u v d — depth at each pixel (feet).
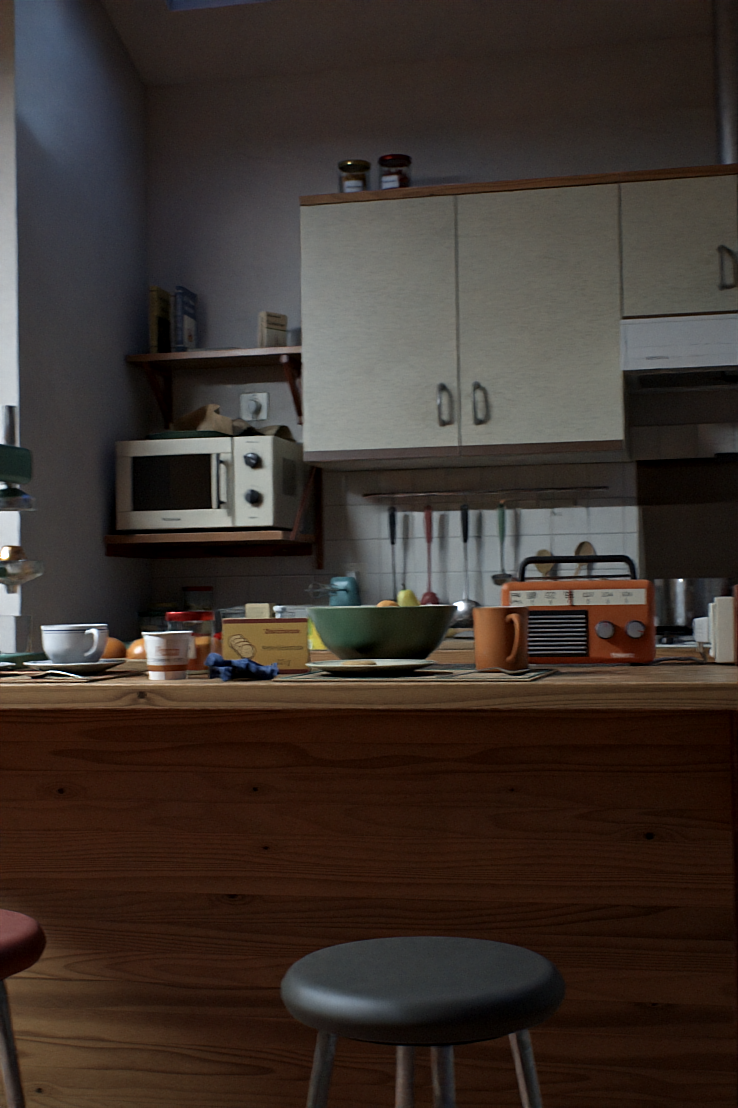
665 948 7.226
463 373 13.112
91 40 13.622
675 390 13.670
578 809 7.330
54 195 12.757
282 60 14.477
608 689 6.400
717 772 7.193
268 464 13.341
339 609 7.666
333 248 13.389
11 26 12.069
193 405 14.775
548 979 5.158
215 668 6.997
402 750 7.523
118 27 14.190
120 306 14.172
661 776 7.249
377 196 13.314
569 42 14.004
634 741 7.280
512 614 6.990
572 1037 7.310
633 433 13.838
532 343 12.989
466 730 7.456
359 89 14.491
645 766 7.266
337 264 13.377
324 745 7.609
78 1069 7.850
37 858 7.927
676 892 7.221
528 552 14.019
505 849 7.401
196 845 7.741
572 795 7.337
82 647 7.411
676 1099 7.198
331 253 13.392
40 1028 7.901
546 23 13.791
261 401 14.601
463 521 13.960
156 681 7.023
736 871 7.157
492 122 14.206
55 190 12.780
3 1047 6.283
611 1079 7.266
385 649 7.704
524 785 7.389
